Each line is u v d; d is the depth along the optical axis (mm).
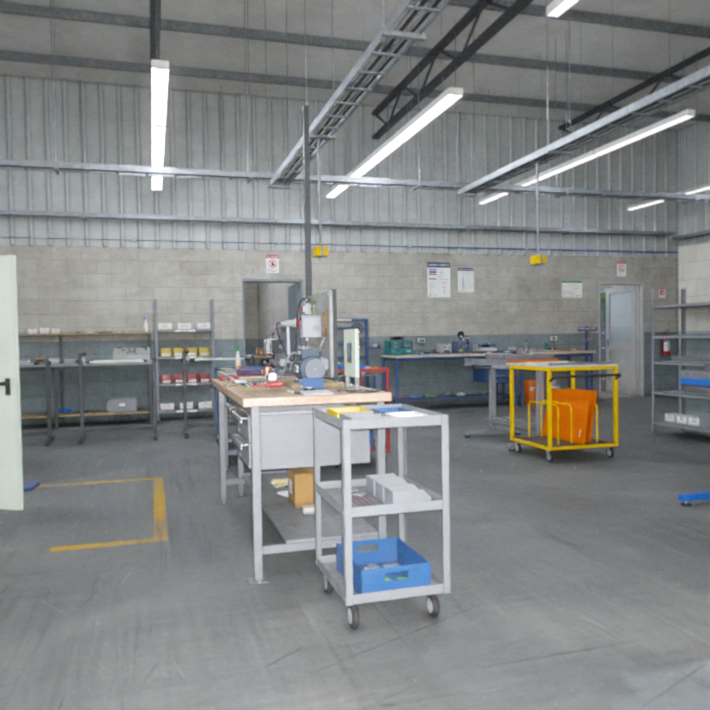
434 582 2968
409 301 11613
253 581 3360
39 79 9948
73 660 2568
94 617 2965
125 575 3492
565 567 3503
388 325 11519
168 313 10526
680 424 7765
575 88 10719
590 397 6453
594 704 2203
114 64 9391
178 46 8953
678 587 3203
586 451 6961
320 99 11021
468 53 7982
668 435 7957
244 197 10804
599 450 7008
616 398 6515
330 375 4451
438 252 11738
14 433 4035
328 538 3466
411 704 2221
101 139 10172
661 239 12992
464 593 3171
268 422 3401
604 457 6606
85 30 8452
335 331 4454
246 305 16377
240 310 10829
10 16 8061
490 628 2787
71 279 10131
